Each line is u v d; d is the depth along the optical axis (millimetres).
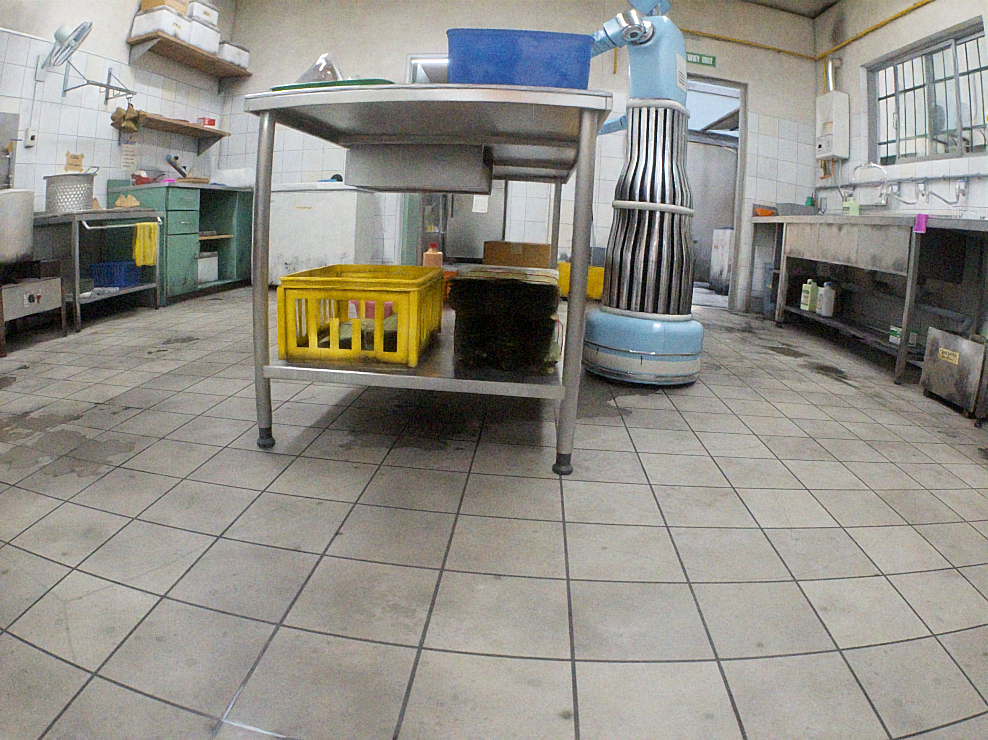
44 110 2462
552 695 649
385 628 758
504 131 1619
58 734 432
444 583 880
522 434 1568
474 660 708
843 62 3778
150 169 3797
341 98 1113
